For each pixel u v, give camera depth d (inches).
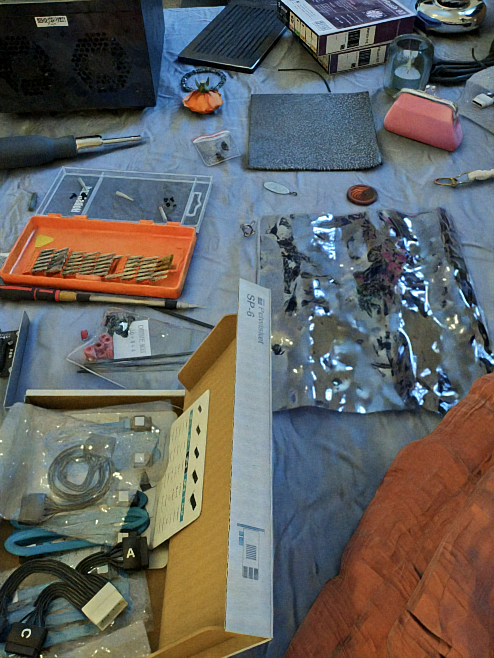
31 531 18.44
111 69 32.26
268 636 11.32
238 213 28.77
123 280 25.91
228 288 25.59
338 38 35.50
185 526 16.89
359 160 30.93
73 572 17.52
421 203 28.91
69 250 27.22
